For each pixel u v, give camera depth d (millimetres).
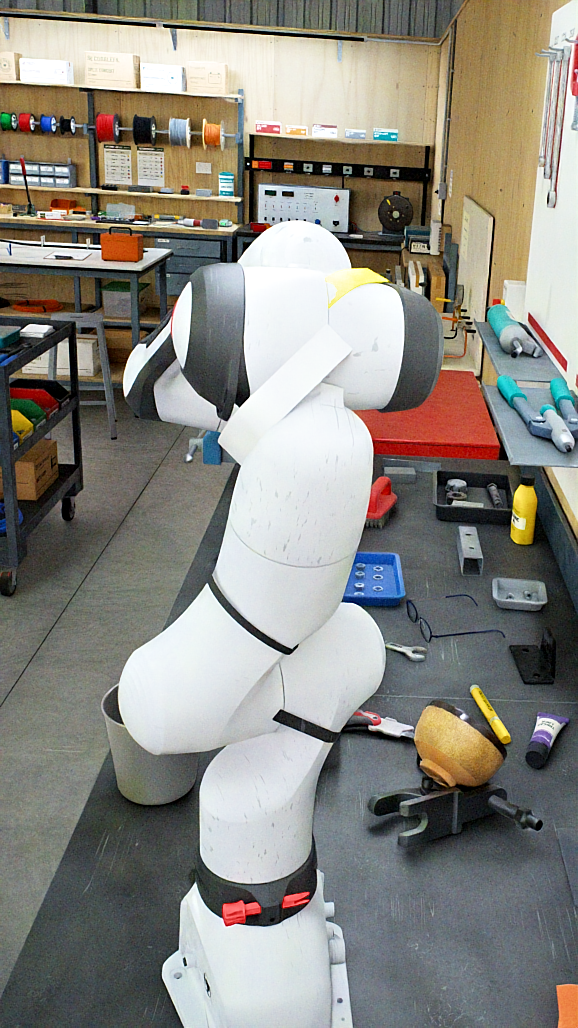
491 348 2210
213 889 958
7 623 3564
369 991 1018
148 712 848
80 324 5414
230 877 953
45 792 2703
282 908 951
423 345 797
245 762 958
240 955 936
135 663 870
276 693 891
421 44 7857
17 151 7965
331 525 771
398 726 1447
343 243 7695
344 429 759
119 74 7584
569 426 1569
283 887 955
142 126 7708
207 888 962
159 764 1233
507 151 3365
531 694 1577
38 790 2709
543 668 1646
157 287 7747
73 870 1153
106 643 3474
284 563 784
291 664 902
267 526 769
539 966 1062
